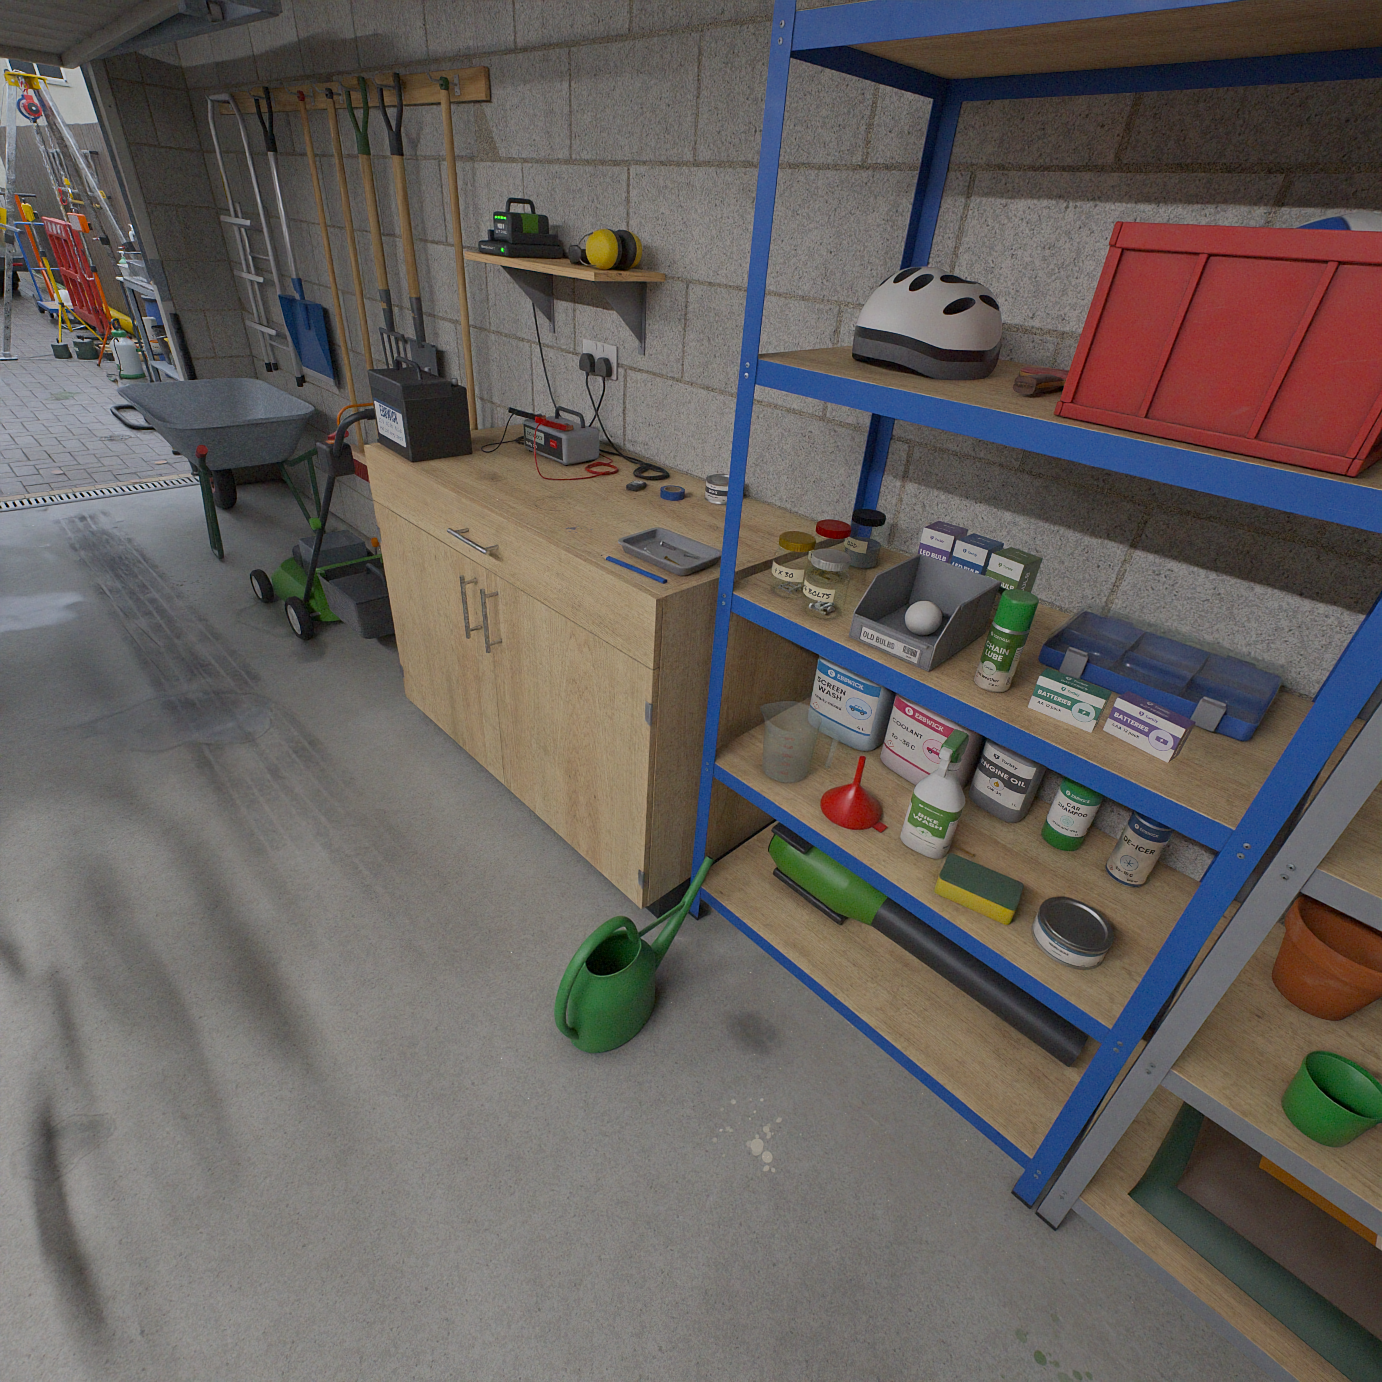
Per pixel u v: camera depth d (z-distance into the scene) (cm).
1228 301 75.9
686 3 153.2
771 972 173.4
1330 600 110.9
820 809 147.6
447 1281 120.5
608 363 202.8
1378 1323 101.0
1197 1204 118.5
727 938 180.8
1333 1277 104.1
